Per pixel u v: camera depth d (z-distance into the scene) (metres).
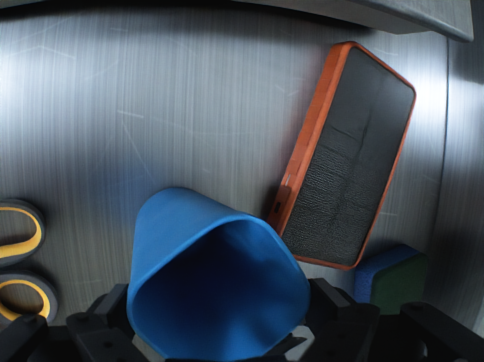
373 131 0.236
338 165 0.230
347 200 0.240
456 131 0.283
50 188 0.178
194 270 0.205
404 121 0.247
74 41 0.165
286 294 0.151
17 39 0.149
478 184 0.263
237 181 0.224
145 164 0.199
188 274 0.203
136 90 0.187
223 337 0.153
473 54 0.249
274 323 0.146
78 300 0.198
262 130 0.223
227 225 0.194
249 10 0.201
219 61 0.202
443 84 0.283
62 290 0.193
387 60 0.250
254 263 0.175
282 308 0.150
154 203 0.181
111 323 0.104
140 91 0.188
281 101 0.223
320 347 0.073
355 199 0.242
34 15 0.150
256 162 0.226
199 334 0.155
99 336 0.076
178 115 0.200
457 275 0.285
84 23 0.165
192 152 0.208
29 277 0.170
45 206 0.179
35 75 0.160
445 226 0.302
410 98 0.245
